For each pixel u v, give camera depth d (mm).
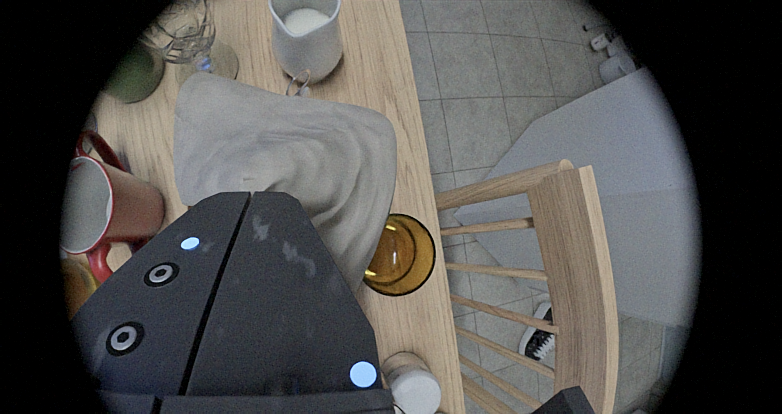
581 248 260
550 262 308
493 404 453
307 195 124
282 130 165
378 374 50
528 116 1208
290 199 92
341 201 147
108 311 52
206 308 57
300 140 131
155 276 60
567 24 1243
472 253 1180
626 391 1442
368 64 321
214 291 62
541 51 1212
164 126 279
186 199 152
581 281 271
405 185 337
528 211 738
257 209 86
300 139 134
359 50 318
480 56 1149
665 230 434
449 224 1153
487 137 1170
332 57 264
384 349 341
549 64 1224
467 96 1144
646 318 678
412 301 345
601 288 248
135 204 225
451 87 1128
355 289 199
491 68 1162
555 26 1227
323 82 312
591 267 254
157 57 254
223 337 52
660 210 414
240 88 207
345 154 145
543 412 54
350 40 315
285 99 207
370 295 334
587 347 280
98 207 253
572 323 297
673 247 442
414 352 349
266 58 298
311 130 160
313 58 251
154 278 60
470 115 1151
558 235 285
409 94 332
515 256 1030
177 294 58
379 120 204
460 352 1191
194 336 51
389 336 342
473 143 1159
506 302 1225
